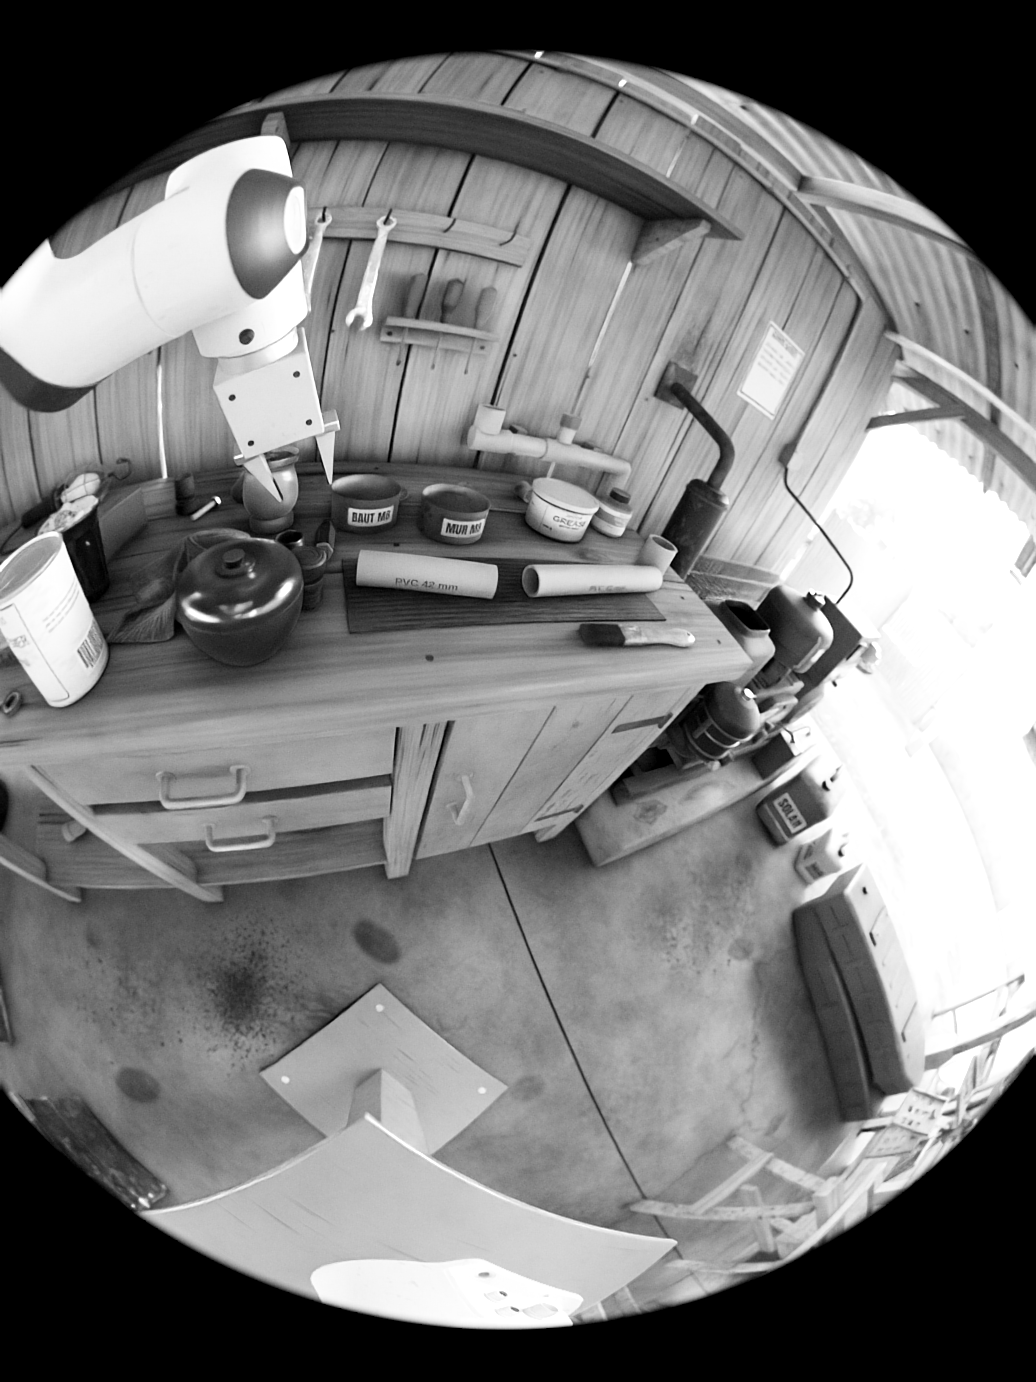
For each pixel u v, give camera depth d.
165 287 0.055
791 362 0.691
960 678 2.324
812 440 0.960
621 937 1.043
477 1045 0.751
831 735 2.113
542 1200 0.401
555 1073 0.725
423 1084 0.636
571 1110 0.645
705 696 0.802
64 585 0.186
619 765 0.838
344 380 0.556
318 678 0.345
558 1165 0.504
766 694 0.959
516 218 0.355
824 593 1.986
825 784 1.219
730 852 1.339
